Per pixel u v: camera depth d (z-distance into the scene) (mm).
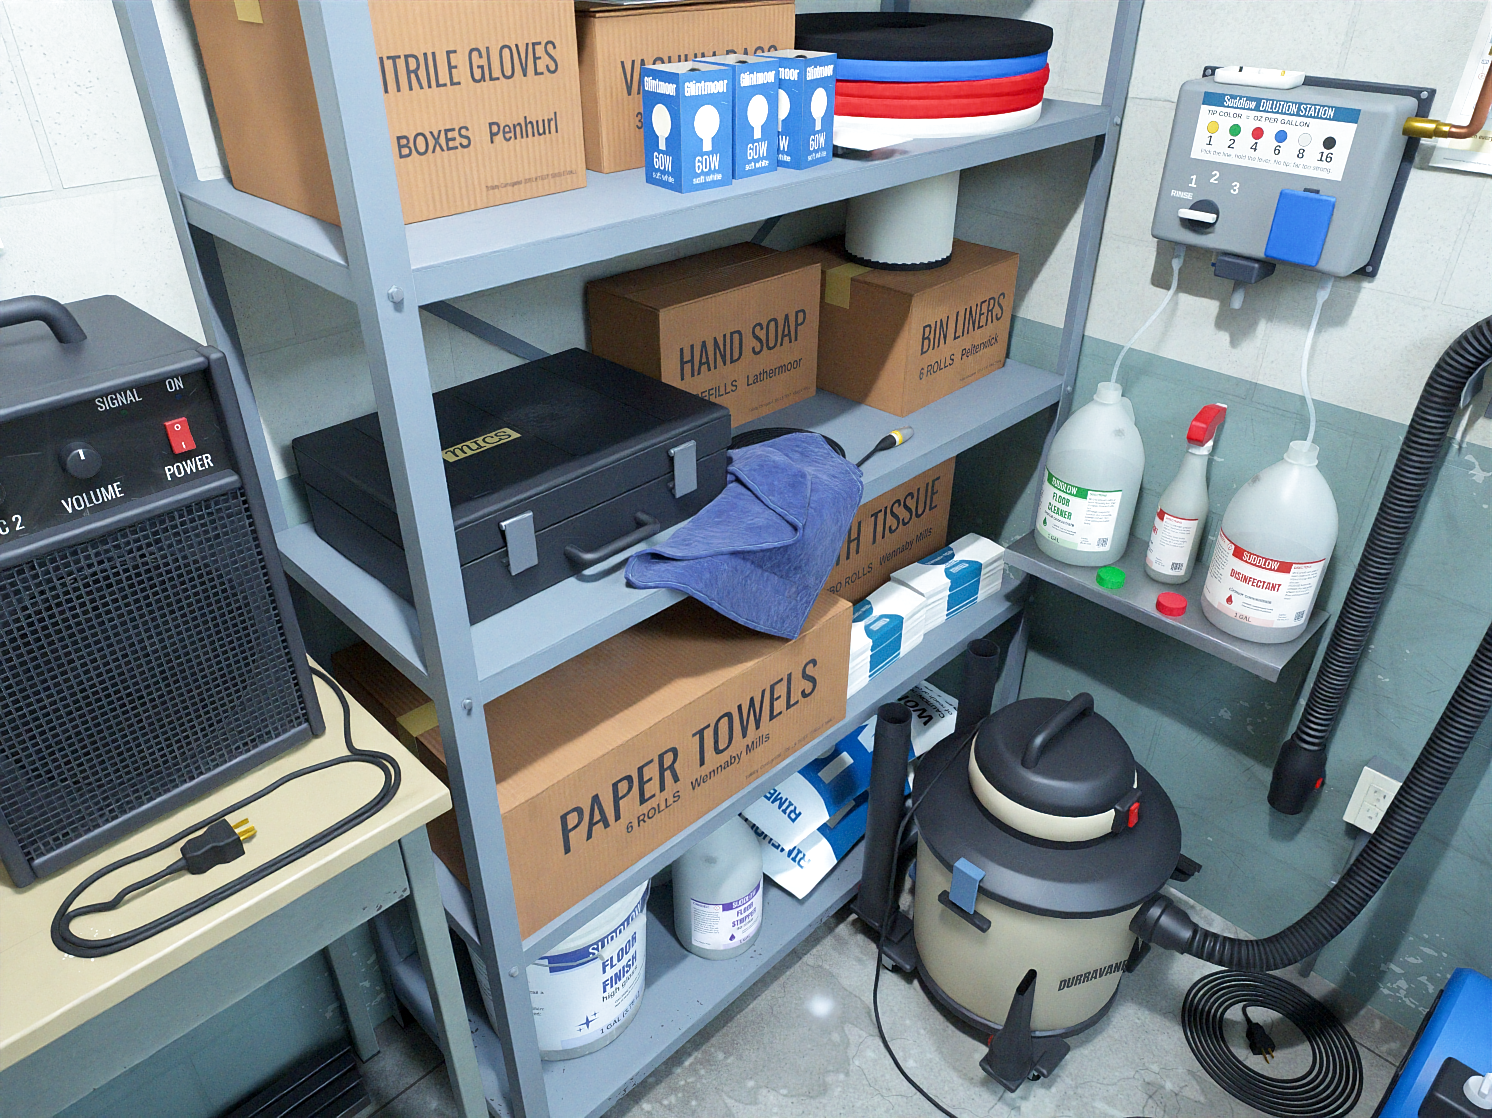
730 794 1544
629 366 1525
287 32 904
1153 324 1700
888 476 1506
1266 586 1544
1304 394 1573
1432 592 1548
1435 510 1504
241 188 1087
